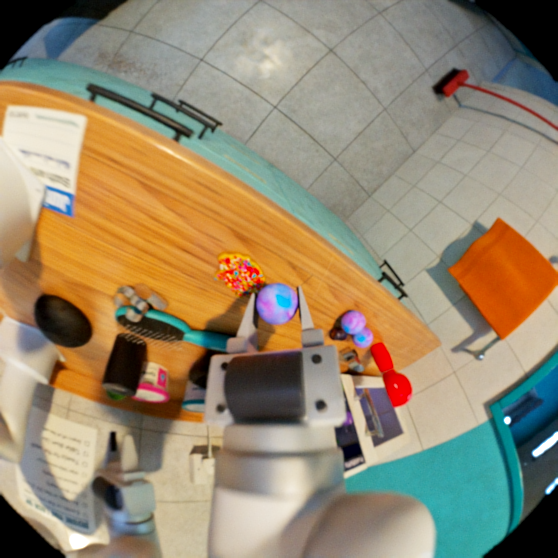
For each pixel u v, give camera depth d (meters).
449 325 0.571
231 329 0.297
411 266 0.777
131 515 0.114
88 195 0.136
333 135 0.863
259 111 0.755
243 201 0.172
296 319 0.301
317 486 0.068
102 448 0.307
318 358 0.116
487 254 0.463
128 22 0.292
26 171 0.092
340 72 0.638
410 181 0.907
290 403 0.092
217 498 0.070
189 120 0.471
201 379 0.343
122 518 0.108
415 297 0.718
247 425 0.093
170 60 0.513
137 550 0.071
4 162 0.067
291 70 0.630
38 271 0.171
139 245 0.183
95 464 0.266
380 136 0.869
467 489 0.254
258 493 0.064
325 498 0.064
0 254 0.086
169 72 0.553
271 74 0.638
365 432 0.369
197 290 0.236
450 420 0.433
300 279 0.246
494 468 0.230
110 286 0.210
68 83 0.163
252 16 0.420
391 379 0.335
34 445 0.178
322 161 0.955
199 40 0.474
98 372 0.370
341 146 0.905
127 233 0.171
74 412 0.315
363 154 0.939
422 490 0.363
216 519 0.061
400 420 0.477
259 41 0.519
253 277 0.225
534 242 0.363
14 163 0.079
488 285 0.450
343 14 0.408
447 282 0.627
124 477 0.148
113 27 0.279
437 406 0.490
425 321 0.651
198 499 0.353
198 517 0.310
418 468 0.422
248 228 0.191
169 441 0.435
